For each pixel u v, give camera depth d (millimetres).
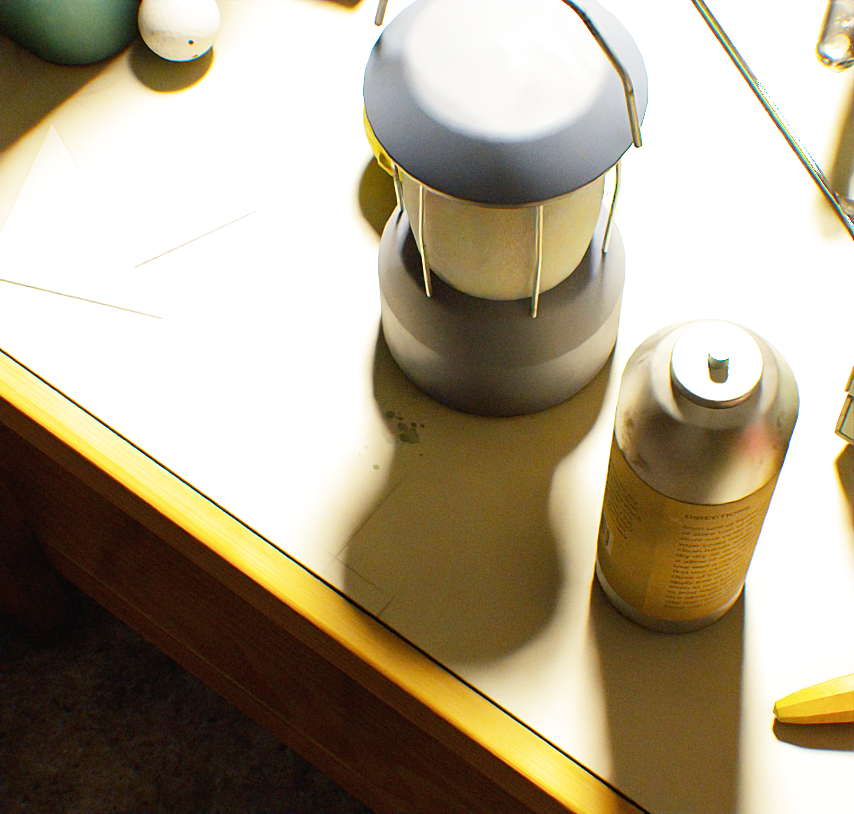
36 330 918
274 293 925
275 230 943
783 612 840
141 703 1716
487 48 733
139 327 918
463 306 827
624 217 942
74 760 1692
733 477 693
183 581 1556
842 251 929
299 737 1513
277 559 857
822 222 938
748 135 964
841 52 987
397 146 735
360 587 850
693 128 966
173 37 963
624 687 825
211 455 884
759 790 802
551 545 858
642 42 994
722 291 920
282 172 959
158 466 882
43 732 1705
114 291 926
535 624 840
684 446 686
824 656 830
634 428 698
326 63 992
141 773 1685
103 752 1695
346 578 853
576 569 852
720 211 942
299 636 875
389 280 855
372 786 1478
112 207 950
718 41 993
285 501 872
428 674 829
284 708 1502
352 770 1481
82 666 1734
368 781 1474
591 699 823
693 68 985
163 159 963
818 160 955
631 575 795
